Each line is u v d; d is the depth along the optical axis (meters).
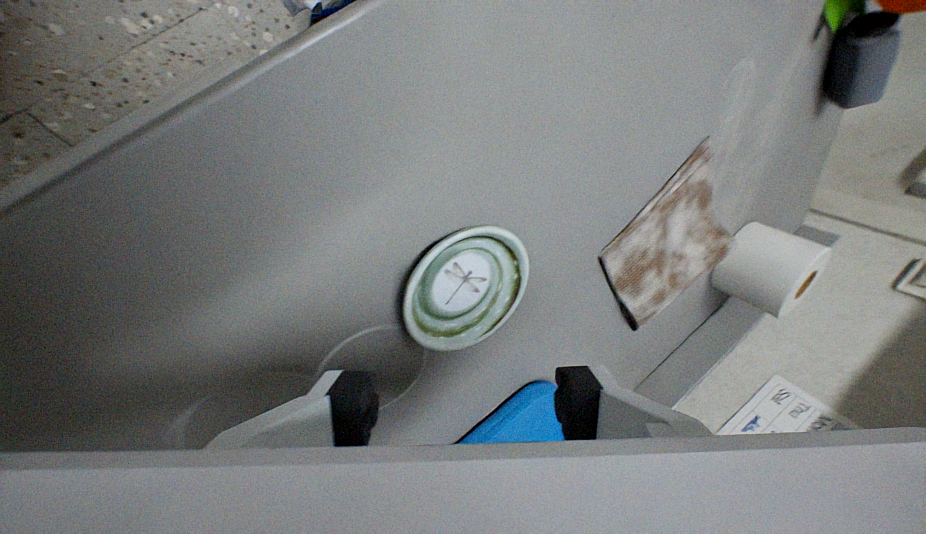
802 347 0.567
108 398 0.169
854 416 0.490
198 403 0.195
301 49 0.147
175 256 0.157
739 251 0.492
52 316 0.143
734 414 0.542
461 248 0.232
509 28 0.190
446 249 0.223
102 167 0.131
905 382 0.494
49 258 0.135
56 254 0.135
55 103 0.680
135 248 0.148
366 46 0.159
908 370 0.501
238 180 0.156
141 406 0.179
